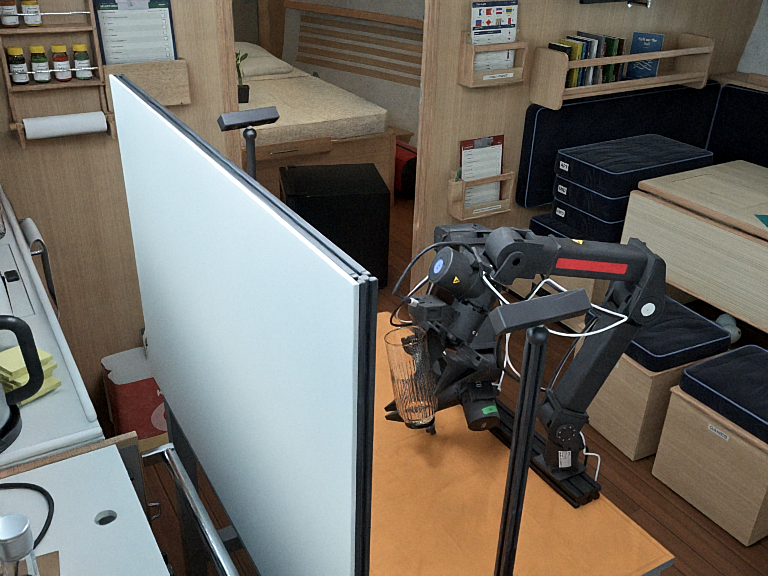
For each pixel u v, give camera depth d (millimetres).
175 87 2404
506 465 1448
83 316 2622
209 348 1178
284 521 1022
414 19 5091
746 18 3745
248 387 1034
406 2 5307
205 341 1190
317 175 3616
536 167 3331
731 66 3841
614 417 2626
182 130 1081
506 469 1438
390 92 5536
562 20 3158
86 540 1051
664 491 2477
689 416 2336
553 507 1352
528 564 1236
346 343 712
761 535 2281
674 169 3161
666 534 2310
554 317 869
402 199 4778
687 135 3769
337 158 4302
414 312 1147
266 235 840
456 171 3165
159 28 2343
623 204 3082
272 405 957
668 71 3576
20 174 2326
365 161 4408
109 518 1199
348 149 4314
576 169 3160
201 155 989
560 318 885
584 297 892
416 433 1525
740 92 3637
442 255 1164
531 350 897
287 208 827
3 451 1210
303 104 4442
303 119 4178
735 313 2668
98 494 1130
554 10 3115
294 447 916
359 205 3435
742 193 2865
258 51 5394
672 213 2813
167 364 1503
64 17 2209
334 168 3715
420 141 3038
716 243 2678
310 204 3386
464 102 3075
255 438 1059
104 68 2274
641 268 1199
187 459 1768
